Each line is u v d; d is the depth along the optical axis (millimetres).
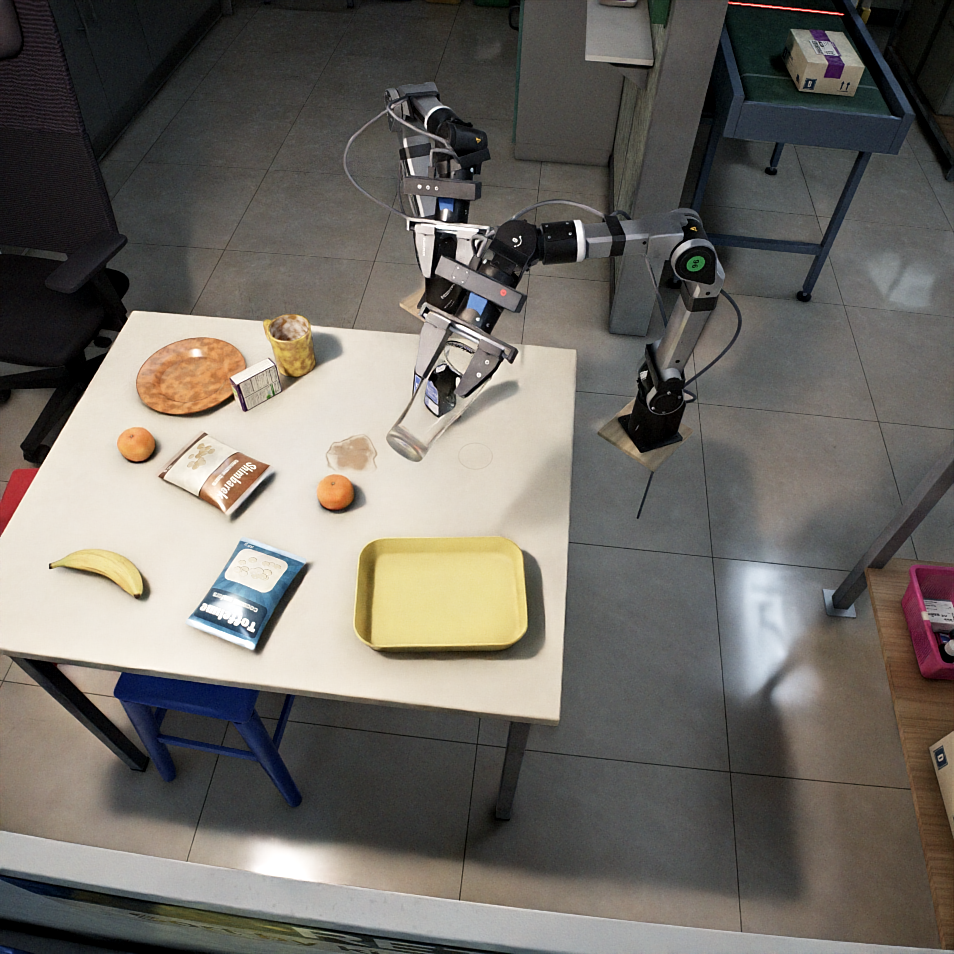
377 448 1381
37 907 356
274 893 246
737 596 2052
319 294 2795
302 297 2782
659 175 2206
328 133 3526
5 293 2086
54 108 1830
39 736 1771
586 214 3152
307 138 3495
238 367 1479
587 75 3082
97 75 3146
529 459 1373
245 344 1544
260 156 3390
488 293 998
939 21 3689
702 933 241
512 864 1630
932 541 2175
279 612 1174
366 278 2857
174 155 3389
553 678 1117
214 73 3907
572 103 3182
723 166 3425
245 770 1740
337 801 1703
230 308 2738
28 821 1652
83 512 1280
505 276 1043
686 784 1742
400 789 1723
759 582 2080
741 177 3371
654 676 1906
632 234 1045
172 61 3892
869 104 2151
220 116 3617
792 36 2239
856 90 2205
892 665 1698
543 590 1208
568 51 3015
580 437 2391
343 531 1269
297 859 1625
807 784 1744
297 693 1112
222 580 1167
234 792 1708
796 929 1556
